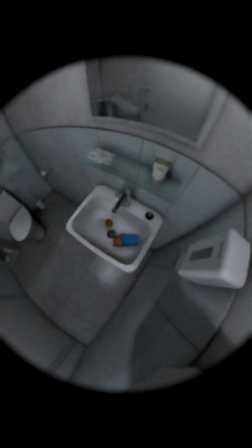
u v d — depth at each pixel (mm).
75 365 430
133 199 631
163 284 518
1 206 789
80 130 356
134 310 622
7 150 610
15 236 902
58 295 1097
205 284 218
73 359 506
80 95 196
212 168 238
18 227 939
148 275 907
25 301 895
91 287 1168
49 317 953
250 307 70
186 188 360
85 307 1067
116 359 268
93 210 716
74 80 131
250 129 72
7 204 868
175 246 696
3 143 509
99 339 728
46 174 923
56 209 1538
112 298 1127
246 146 113
